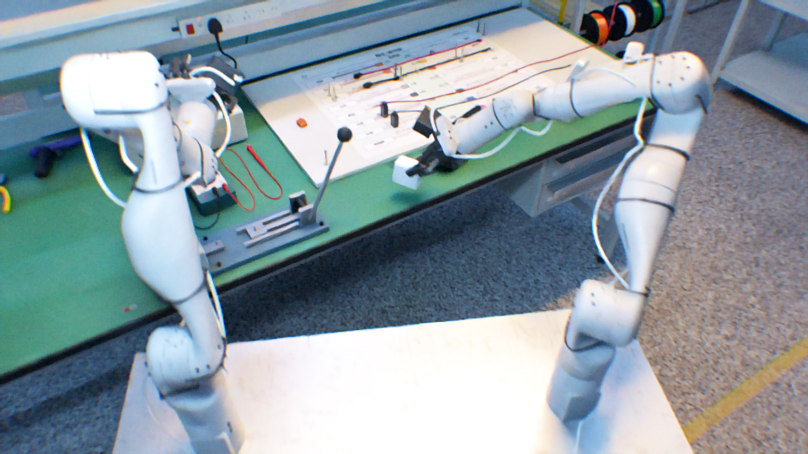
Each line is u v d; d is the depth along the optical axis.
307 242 1.409
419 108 1.800
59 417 1.938
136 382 1.213
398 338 1.296
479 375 1.231
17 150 1.659
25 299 1.279
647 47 2.728
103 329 1.224
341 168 1.588
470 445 1.122
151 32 1.640
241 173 1.593
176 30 1.652
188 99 1.109
